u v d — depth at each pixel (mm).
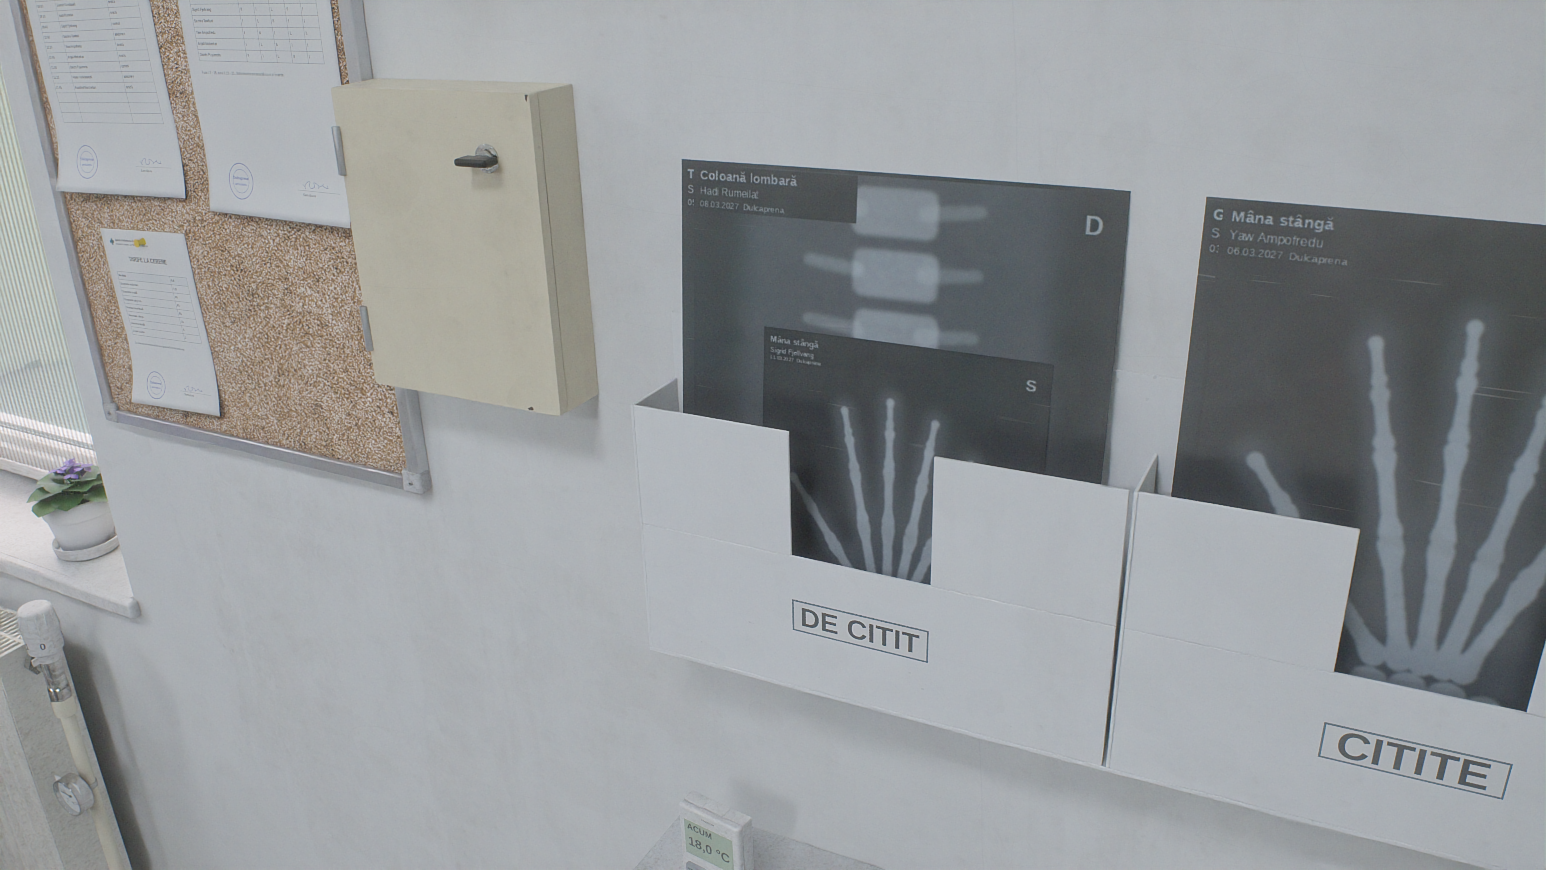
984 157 886
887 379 968
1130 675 898
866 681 1014
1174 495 889
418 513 1310
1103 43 819
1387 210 774
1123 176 845
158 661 1680
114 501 1585
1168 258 851
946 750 1097
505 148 1006
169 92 1240
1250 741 872
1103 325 879
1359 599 845
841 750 1154
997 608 930
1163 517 842
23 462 1985
